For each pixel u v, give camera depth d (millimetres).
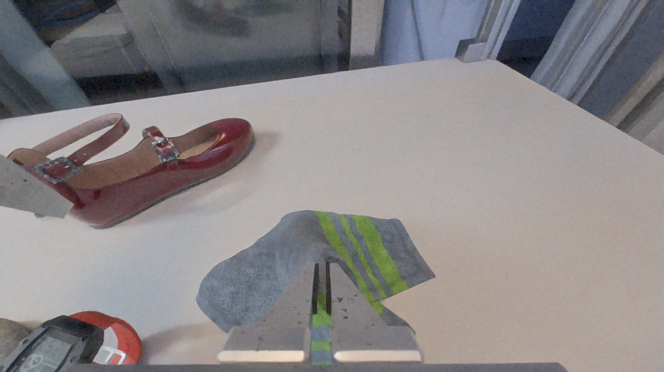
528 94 450
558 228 264
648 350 190
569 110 413
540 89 462
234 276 216
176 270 243
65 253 258
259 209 290
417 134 378
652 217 270
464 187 305
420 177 318
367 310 89
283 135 384
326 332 135
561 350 191
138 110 445
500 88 467
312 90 478
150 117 429
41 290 232
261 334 69
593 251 245
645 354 188
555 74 1034
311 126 399
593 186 301
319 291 129
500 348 194
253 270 221
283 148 363
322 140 374
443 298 220
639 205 281
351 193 303
